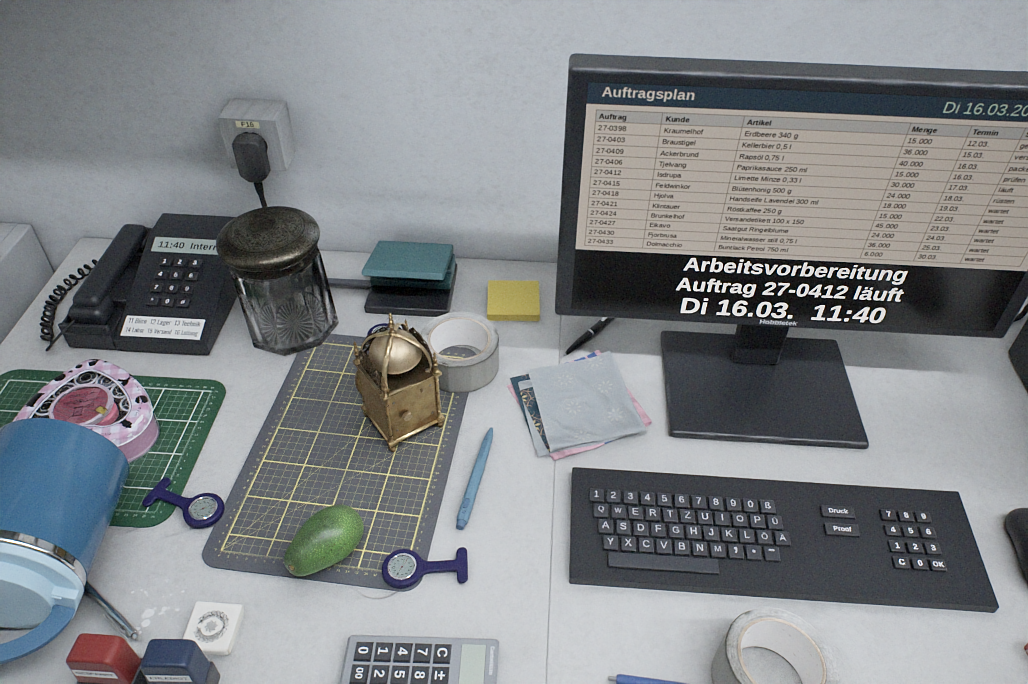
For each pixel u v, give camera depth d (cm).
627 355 110.6
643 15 98.9
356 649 78.8
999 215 86.0
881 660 80.6
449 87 106.7
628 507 90.3
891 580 85.4
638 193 86.8
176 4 101.5
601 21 99.7
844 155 82.3
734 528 88.7
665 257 92.4
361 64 105.4
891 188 84.6
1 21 104.6
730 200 86.7
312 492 93.3
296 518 90.7
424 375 93.6
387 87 107.3
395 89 107.4
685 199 86.9
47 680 77.9
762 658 80.5
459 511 90.6
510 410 103.0
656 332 114.0
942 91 77.2
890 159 82.3
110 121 113.4
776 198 86.2
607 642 81.4
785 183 84.9
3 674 78.4
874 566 86.5
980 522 92.4
